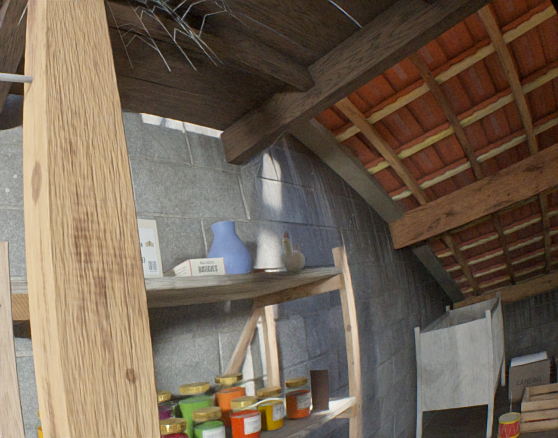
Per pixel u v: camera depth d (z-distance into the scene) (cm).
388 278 188.9
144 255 77.9
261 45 92.9
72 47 31.1
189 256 123.6
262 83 113.8
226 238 103.9
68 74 30.0
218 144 146.0
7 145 108.4
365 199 197.3
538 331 156.0
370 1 68.6
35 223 28.5
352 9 73.6
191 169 135.3
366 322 164.1
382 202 192.9
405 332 187.4
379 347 166.1
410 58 105.7
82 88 30.1
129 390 24.5
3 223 101.1
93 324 24.8
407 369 180.1
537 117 87.3
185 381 110.1
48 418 25.6
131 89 115.7
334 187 181.2
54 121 28.0
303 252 151.4
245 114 133.6
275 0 75.8
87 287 25.4
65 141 27.9
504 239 162.1
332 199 176.4
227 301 125.3
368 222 192.0
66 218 26.2
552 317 142.3
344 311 93.6
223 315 123.0
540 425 78.4
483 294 232.5
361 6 71.5
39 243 27.3
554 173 83.7
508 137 109.7
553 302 143.3
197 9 81.5
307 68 103.3
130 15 75.0
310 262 152.0
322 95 99.5
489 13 62.7
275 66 93.8
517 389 127.1
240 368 120.1
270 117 121.9
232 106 128.1
